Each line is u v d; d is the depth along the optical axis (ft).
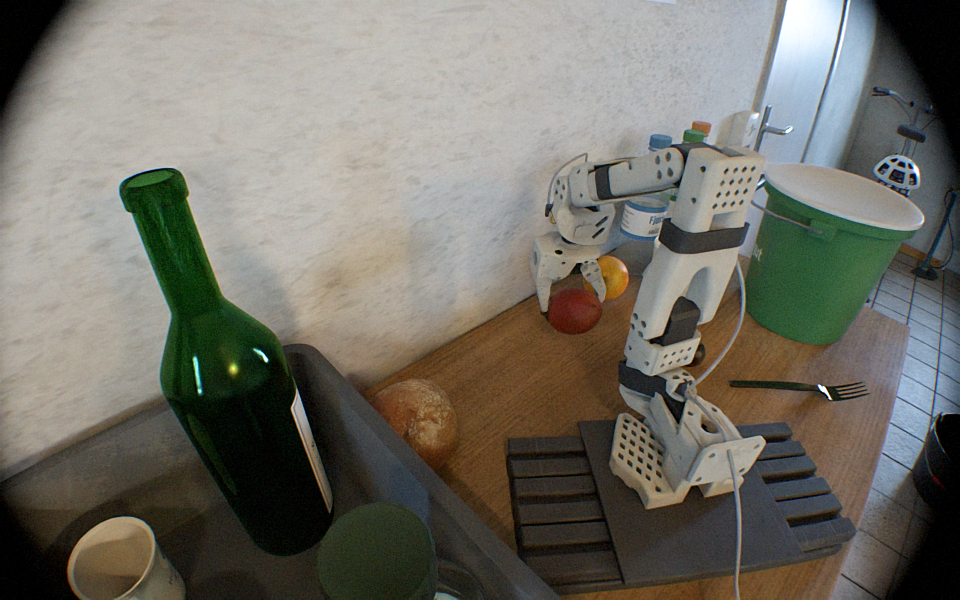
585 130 1.912
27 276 0.806
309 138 1.121
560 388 1.669
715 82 2.613
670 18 1.980
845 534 1.029
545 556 1.031
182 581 1.027
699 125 2.269
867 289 1.667
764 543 1.012
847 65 5.510
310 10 0.976
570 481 1.198
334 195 1.244
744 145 3.160
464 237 1.687
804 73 4.001
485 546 0.800
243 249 1.131
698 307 1.111
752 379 1.701
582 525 1.094
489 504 1.287
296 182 1.151
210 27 0.855
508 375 1.724
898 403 5.370
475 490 1.324
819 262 1.654
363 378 1.650
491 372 1.738
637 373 1.221
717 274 1.026
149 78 0.822
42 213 0.784
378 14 1.089
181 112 0.894
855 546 3.842
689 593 1.064
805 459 1.230
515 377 1.716
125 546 0.979
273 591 1.054
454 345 1.870
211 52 0.879
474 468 1.386
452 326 1.881
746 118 3.007
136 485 1.059
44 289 0.841
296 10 0.955
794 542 1.007
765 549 0.999
